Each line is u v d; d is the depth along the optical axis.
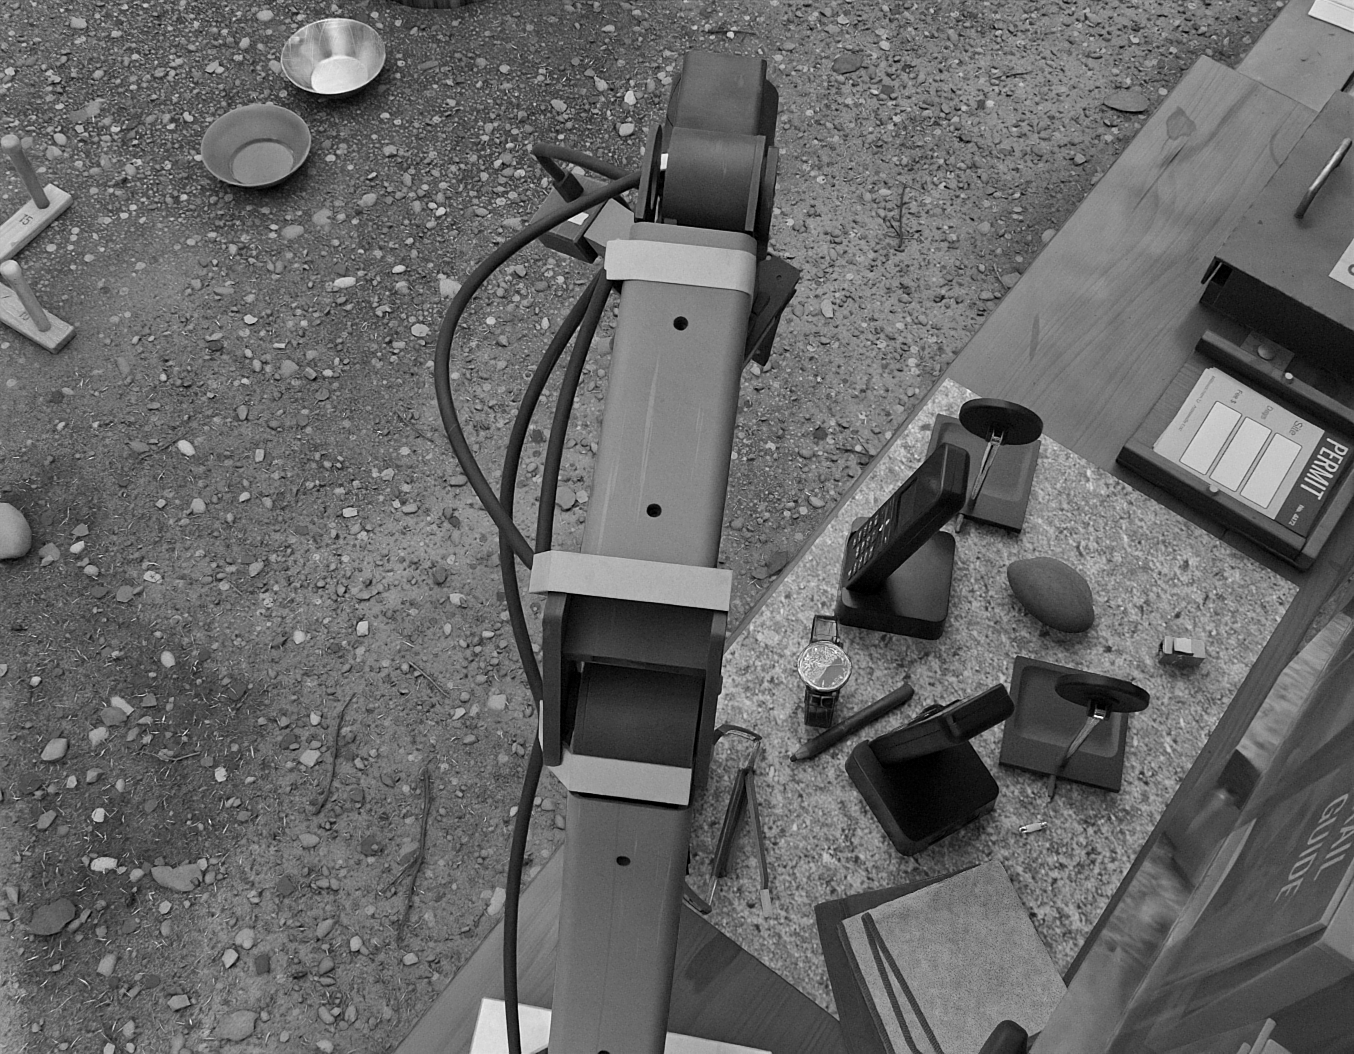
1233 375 1.212
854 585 1.077
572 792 0.690
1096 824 1.031
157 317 2.369
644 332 0.672
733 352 0.671
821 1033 0.960
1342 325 1.172
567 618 0.643
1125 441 1.186
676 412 0.663
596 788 0.683
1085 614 1.076
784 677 1.079
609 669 0.677
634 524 0.644
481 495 0.674
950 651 1.092
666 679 0.675
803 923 0.993
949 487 0.957
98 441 2.253
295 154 2.516
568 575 0.628
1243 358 1.199
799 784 1.040
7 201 2.471
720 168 0.687
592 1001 0.749
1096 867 1.016
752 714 1.065
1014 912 0.987
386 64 2.645
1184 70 2.681
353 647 2.098
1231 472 1.161
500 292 2.402
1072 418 1.195
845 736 1.058
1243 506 1.131
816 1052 0.954
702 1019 0.962
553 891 1.001
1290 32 2.079
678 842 0.702
